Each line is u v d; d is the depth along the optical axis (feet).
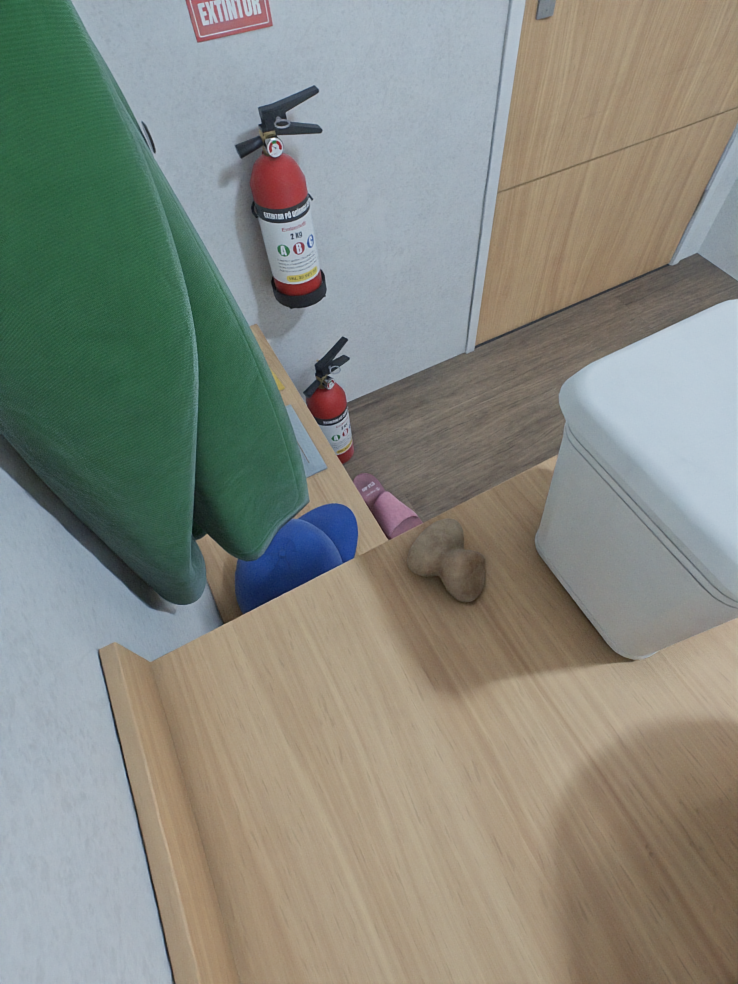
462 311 5.506
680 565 0.919
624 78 4.337
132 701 1.148
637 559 1.040
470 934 1.076
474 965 1.052
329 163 3.648
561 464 1.142
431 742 1.262
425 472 5.187
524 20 3.587
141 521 1.280
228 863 1.145
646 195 5.573
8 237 0.769
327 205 3.872
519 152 4.363
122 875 0.906
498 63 3.716
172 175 3.228
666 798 1.194
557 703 1.303
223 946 1.040
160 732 1.219
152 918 0.936
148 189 0.844
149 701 1.242
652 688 1.318
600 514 1.087
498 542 1.539
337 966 1.055
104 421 1.036
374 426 5.504
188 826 1.132
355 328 4.934
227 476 1.442
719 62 4.718
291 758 1.249
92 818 0.896
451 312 5.432
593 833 1.162
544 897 1.105
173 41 2.773
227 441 1.369
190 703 1.319
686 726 1.271
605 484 1.012
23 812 0.746
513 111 4.054
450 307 5.368
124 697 1.144
